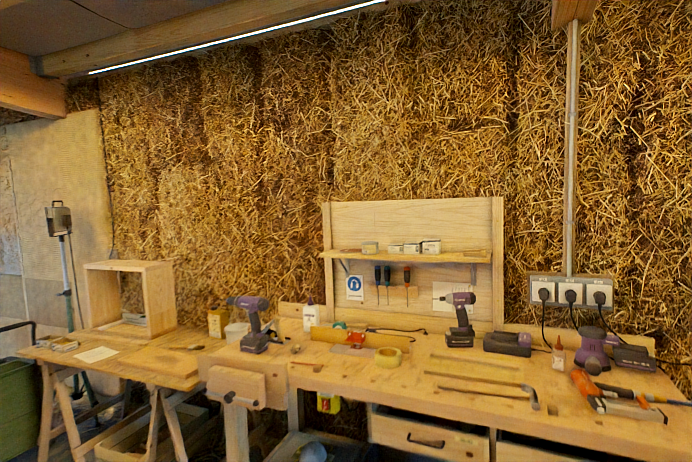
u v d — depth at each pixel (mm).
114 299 2652
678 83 1481
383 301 1977
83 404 3030
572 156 1571
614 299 1606
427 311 1886
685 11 1453
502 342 1615
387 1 1875
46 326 3254
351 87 2003
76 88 2808
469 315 1805
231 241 2406
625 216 1569
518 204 1732
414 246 1763
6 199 3344
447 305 1842
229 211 2382
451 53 1797
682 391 1529
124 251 2803
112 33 2358
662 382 1359
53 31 2308
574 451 1217
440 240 1785
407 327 1925
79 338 2409
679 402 1215
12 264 3416
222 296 2468
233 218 2371
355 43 1957
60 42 2458
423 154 1866
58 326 3188
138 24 2245
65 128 2901
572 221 1591
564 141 1635
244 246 2366
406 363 1562
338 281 2073
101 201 2819
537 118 1676
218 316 2257
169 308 2435
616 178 1551
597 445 1091
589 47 1574
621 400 1251
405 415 1538
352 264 2028
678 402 1216
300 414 2189
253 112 2235
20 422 2367
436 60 1810
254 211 2277
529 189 1680
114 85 2691
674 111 1475
